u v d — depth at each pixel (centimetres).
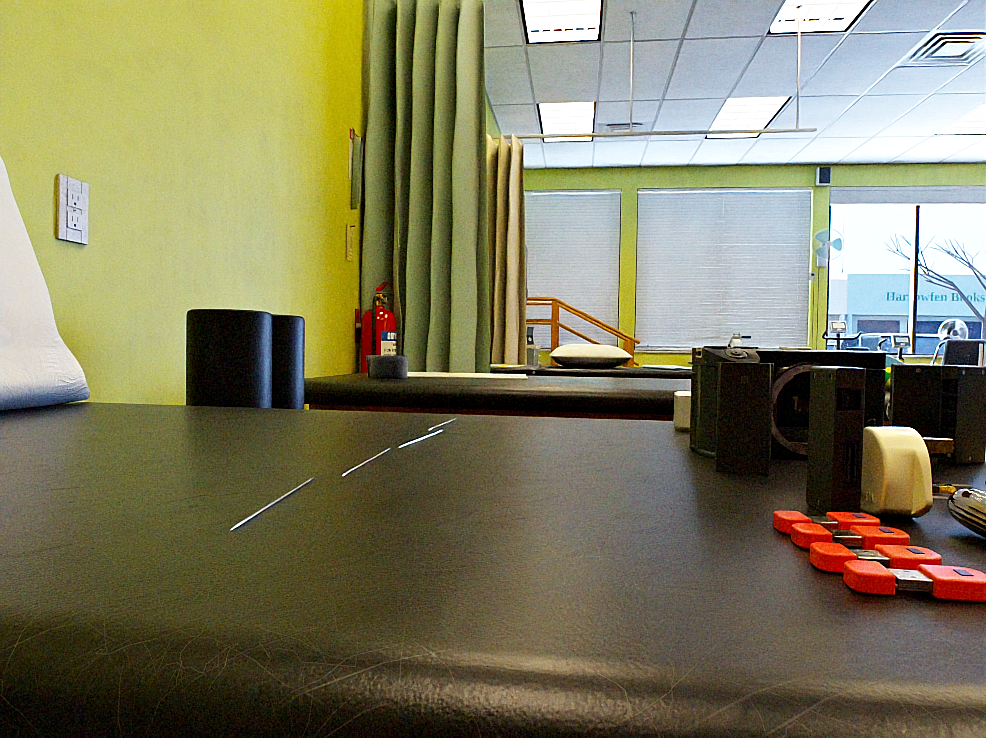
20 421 70.9
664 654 19.5
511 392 163.8
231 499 37.0
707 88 581.6
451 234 276.2
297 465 48.1
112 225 125.4
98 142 120.9
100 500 36.0
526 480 44.1
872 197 799.3
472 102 268.5
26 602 22.3
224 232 165.8
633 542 30.1
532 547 29.1
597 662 19.1
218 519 32.7
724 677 18.3
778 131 440.9
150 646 20.0
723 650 19.7
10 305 80.8
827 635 20.7
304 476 44.1
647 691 17.9
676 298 838.4
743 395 47.5
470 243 267.3
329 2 230.0
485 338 273.9
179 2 144.0
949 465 52.5
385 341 259.8
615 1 439.0
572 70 550.6
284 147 198.3
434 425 74.9
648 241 840.7
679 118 658.9
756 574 26.0
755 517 35.0
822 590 24.3
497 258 461.6
